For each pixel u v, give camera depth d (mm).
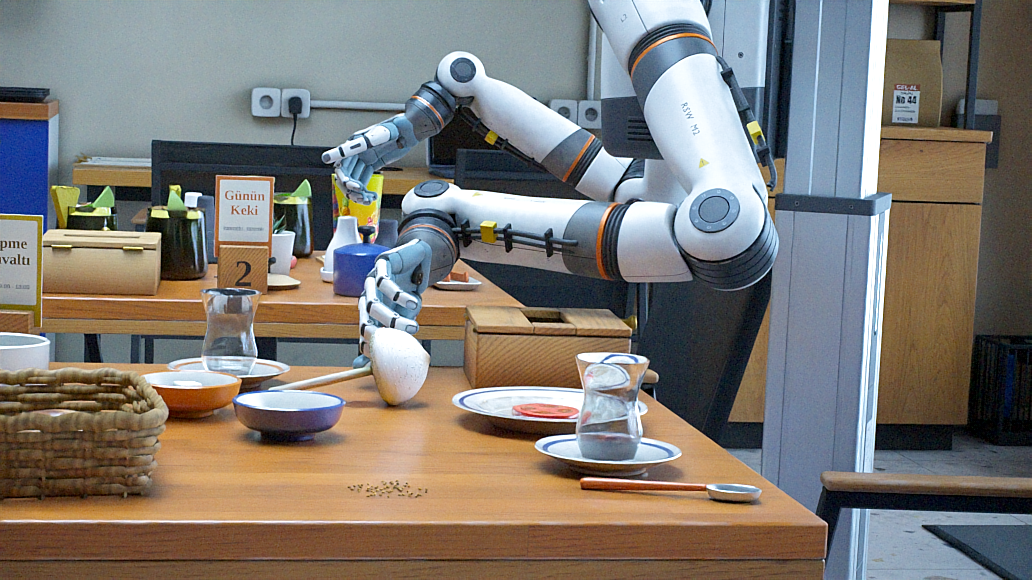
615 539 1391
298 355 5811
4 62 5574
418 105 2758
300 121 5731
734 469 1591
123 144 5655
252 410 1606
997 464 5626
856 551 2313
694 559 1405
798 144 2261
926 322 5697
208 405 1696
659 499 1469
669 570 1401
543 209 1989
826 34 2242
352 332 2556
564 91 5849
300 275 2846
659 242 1925
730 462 1619
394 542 1365
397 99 5770
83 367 1956
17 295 1887
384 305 1868
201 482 1460
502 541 1377
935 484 2043
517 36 5806
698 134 1963
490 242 1997
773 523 1410
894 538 4668
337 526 1357
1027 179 6122
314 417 1608
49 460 1375
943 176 5652
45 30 5582
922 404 5725
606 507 1435
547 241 1966
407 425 1721
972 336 5725
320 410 1609
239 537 1346
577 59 5844
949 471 5495
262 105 5680
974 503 2057
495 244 2008
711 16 2196
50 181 5269
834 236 2246
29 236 1881
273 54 5695
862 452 2297
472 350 1930
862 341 2249
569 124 2788
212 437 1631
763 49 2197
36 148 5157
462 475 1524
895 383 5703
